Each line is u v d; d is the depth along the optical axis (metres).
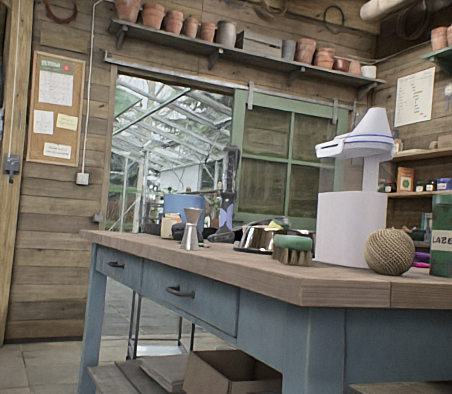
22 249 3.547
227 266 0.898
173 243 1.498
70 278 3.669
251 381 1.569
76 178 3.692
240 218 4.152
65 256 3.657
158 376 2.067
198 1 4.089
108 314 4.717
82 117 3.715
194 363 1.811
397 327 0.843
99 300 2.247
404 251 0.851
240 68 4.231
